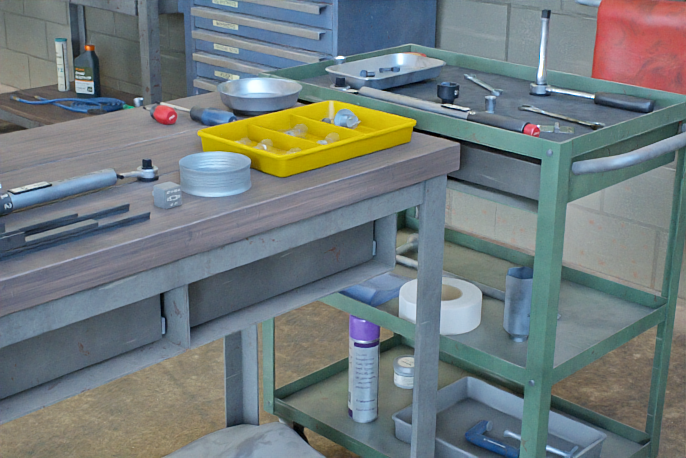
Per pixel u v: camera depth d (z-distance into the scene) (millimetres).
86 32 5269
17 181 1564
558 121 1946
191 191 1518
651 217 3351
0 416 1366
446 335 2056
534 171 1798
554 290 1802
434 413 1921
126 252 1348
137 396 2746
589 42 3358
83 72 4944
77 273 1303
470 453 2146
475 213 3837
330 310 3242
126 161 1661
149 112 1941
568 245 3592
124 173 1548
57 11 5403
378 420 2359
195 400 2731
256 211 1488
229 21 3682
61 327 1425
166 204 1455
